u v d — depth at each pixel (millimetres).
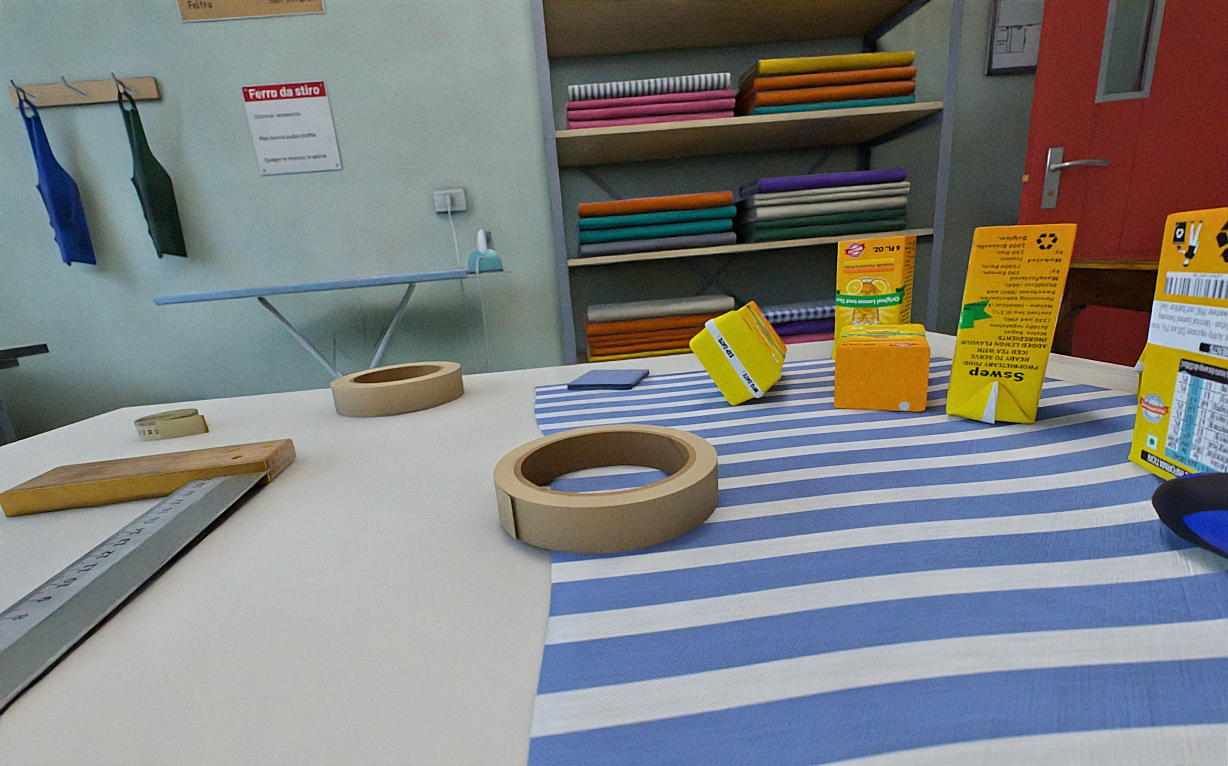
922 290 2325
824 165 2162
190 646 166
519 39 1973
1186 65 1590
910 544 186
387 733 128
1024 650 135
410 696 138
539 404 422
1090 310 1796
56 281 2085
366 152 2038
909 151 2169
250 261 2113
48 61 1894
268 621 175
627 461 278
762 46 2033
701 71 2042
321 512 257
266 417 466
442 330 2233
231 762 123
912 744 112
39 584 212
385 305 2191
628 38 1873
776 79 1676
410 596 182
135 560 214
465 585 186
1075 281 1512
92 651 168
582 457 277
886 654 137
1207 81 1597
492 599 177
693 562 185
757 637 147
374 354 2241
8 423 1963
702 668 137
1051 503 205
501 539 216
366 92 1986
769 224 1799
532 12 1522
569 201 2133
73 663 163
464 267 2173
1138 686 121
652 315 1850
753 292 2278
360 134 2021
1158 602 147
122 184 2012
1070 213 1720
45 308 2108
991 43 2072
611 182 2125
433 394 448
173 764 124
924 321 2363
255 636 168
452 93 2005
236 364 2214
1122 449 247
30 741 135
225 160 2014
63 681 155
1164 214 1701
